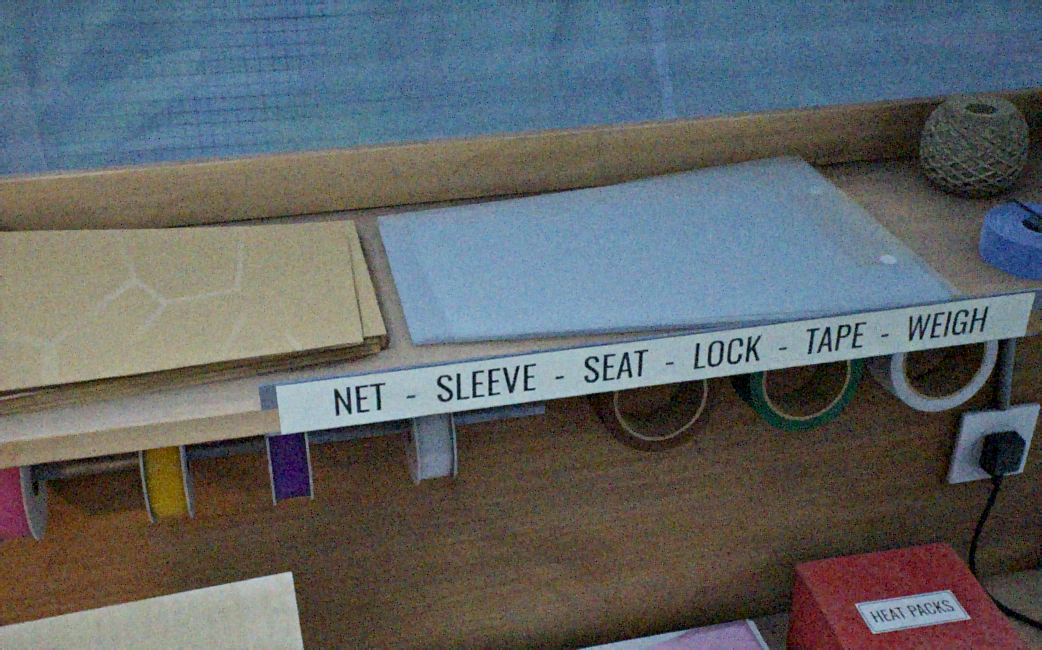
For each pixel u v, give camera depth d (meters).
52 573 1.032
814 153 1.026
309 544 1.082
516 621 1.190
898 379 1.058
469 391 0.747
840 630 1.108
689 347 0.770
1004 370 1.164
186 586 1.072
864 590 1.154
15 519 0.874
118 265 0.833
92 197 0.897
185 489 0.892
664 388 1.090
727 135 0.997
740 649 1.209
